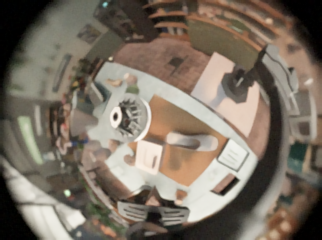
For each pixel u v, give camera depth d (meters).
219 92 0.382
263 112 0.832
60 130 1.142
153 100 0.461
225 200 0.322
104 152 0.479
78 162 2.511
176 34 1.163
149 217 0.076
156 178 0.459
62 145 1.275
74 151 2.028
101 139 0.593
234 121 0.361
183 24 0.739
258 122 0.896
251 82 0.180
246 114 0.334
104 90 0.576
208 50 0.965
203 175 0.388
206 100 0.404
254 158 0.288
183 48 1.277
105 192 1.438
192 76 1.258
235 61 0.735
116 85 0.495
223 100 0.378
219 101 0.384
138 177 0.493
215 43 0.683
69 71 0.693
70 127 1.411
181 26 0.755
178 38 1.294
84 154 2.377
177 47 1.309
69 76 0.748
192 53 1.238
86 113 0.562
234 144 0.344
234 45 0.444
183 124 0.421
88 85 0.573
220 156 0.338
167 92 0.441
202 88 0.408
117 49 1.715
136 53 1.587
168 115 0.439
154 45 1.456
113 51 1.661
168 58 1.364
